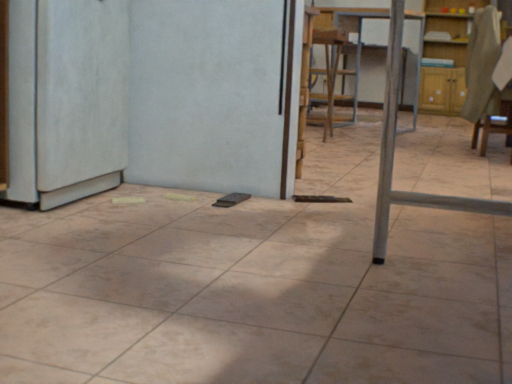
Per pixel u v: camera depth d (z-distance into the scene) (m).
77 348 1.383
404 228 2.506
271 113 2.864
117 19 2.757
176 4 2.905
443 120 7.225
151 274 1.870
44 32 2.331
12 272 1.821
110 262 1.955
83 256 1.997
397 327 1.574
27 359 1.318
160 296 1.707
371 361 1.389
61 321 1.515
